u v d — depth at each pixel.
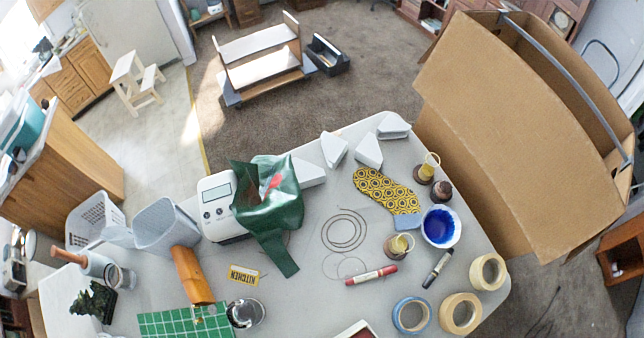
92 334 0.429
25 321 0.679
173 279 0.583
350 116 1.777
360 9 2.619
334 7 2.643
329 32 2.339
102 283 0.552
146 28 1.682
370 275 0.576
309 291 0.578
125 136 1.789
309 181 0.681
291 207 0.588
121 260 0.598
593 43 0.821
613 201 0.226
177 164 1.625
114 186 1.412
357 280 0.572
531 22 0.573
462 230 0.635
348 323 0.537
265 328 0.532
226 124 1.779
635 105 0.528
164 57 2.059
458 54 0.493
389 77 1.982
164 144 1.717
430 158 0.749
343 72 1.999
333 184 0.715
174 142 1.720
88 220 1.379
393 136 0.779
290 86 1.946
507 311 1.080
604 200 0.247
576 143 0.298
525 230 0.435
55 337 0.369
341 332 0.526
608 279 0.899
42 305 0.419
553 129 0.341
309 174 0.680
